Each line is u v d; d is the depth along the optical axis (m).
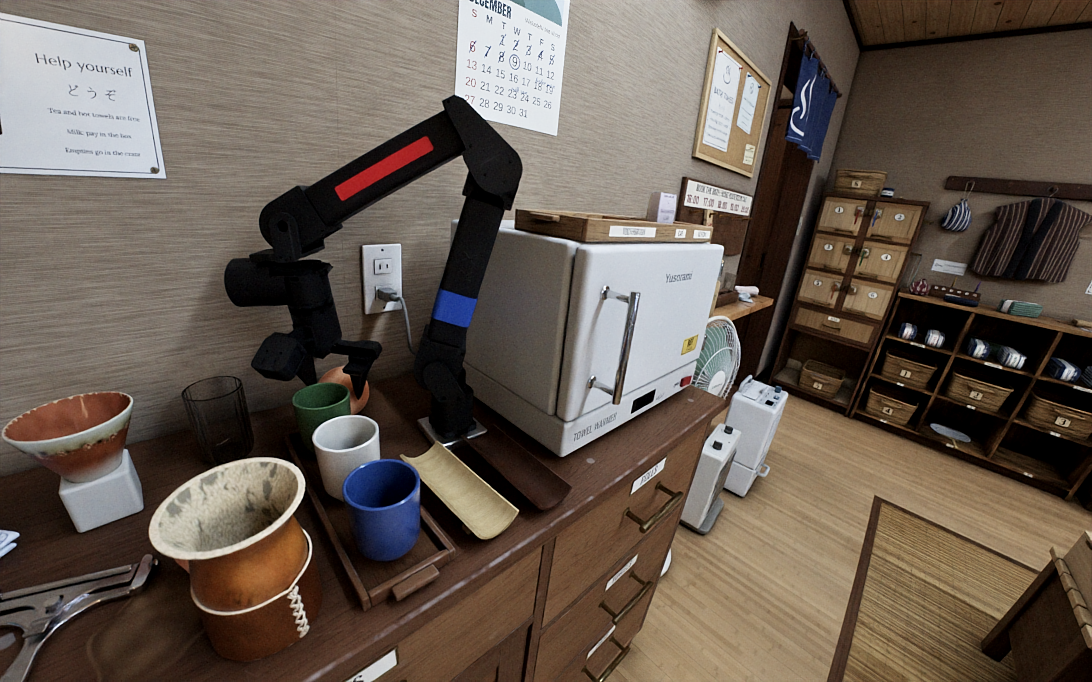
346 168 0.411
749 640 1.077
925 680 0.972
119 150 0.388
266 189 0.503
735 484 1.681
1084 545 0.842
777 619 1.142
